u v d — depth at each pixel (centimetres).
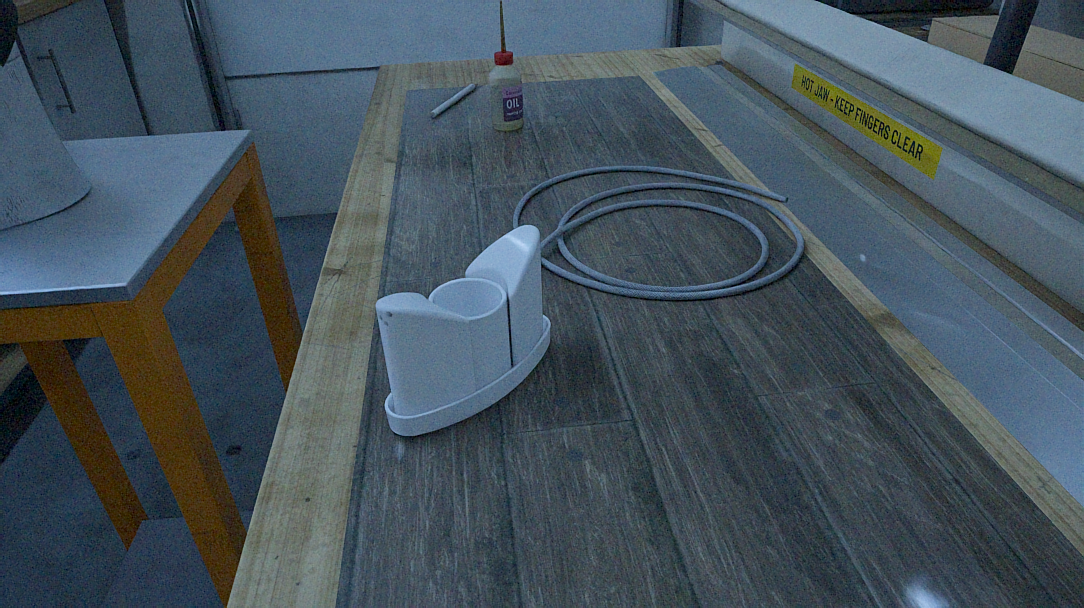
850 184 66.8
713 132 81.2
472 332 38.7
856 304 49.9
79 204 70.6
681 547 32.6
